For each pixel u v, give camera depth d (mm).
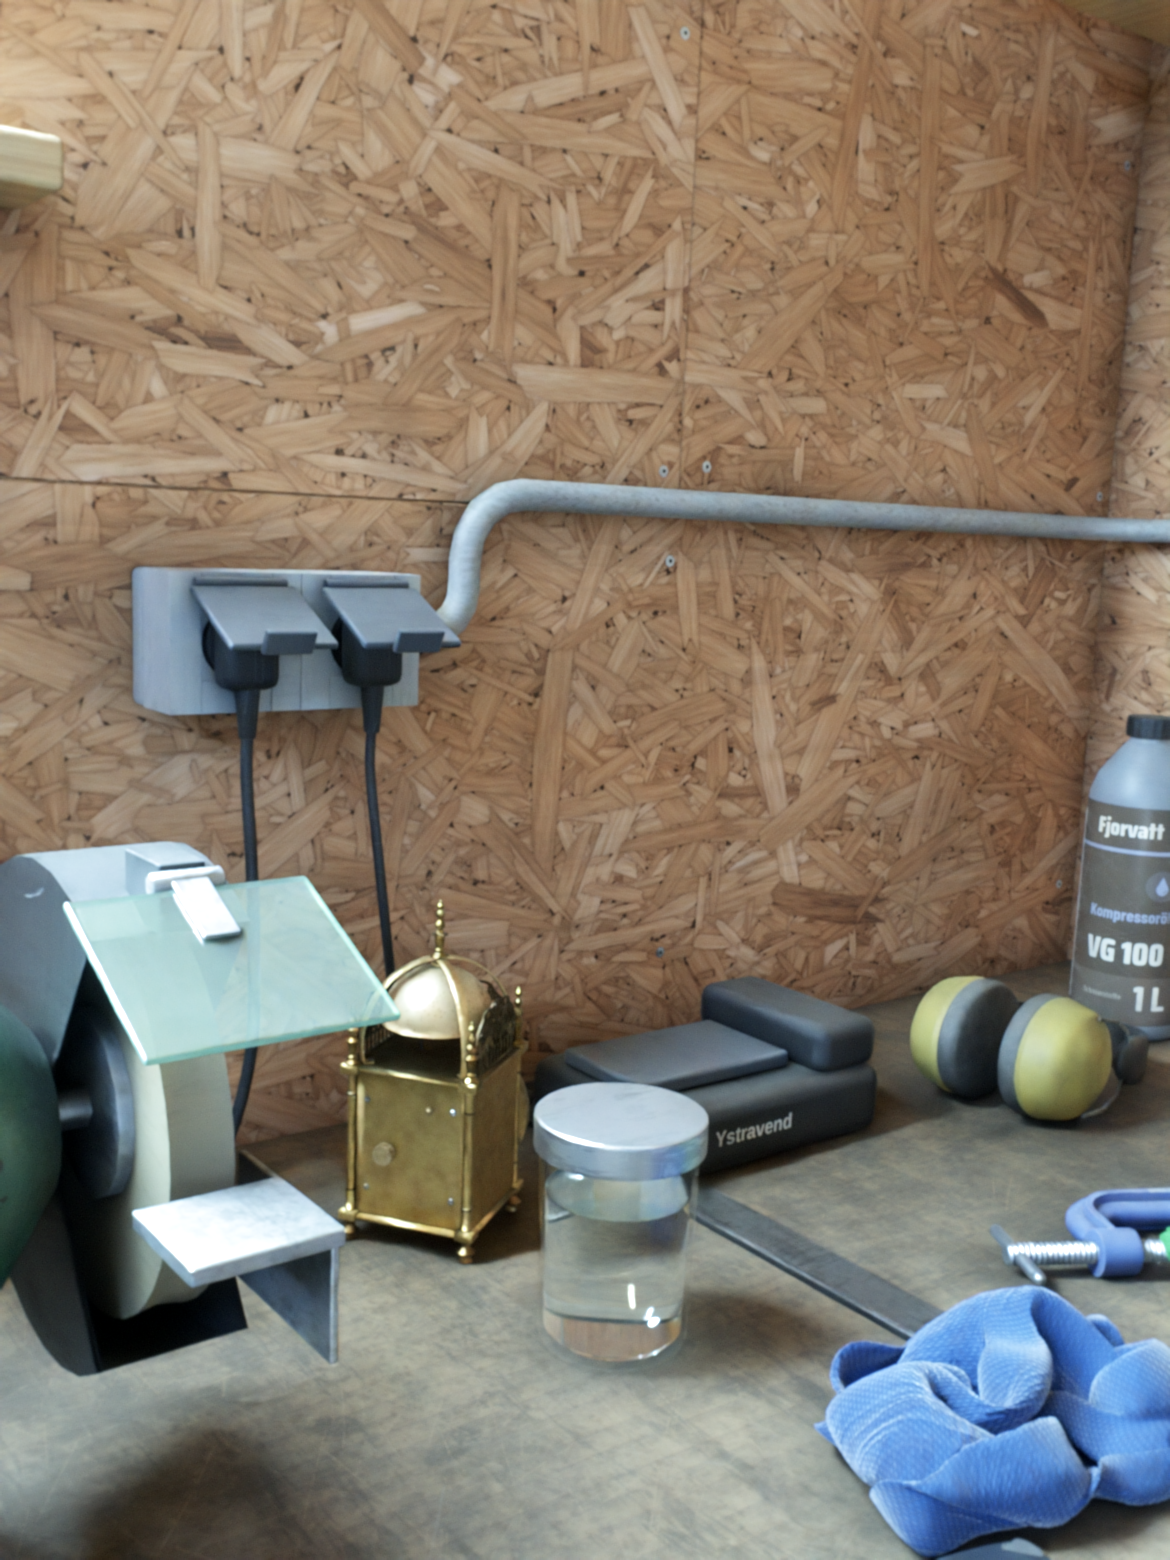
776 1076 939
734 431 1071
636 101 978
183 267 816
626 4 962
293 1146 917
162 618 792
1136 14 1151
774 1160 925
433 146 895
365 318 886
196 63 804
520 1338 708
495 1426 638
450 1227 781
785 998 1001
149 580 802
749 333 1066
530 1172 893
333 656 849
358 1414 642
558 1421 643
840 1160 929
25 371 775
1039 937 1387
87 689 820
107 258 791
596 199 971
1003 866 1338
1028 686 1320
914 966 1284
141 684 822
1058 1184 906
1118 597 1351
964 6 1146
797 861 1177
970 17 1152
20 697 799
